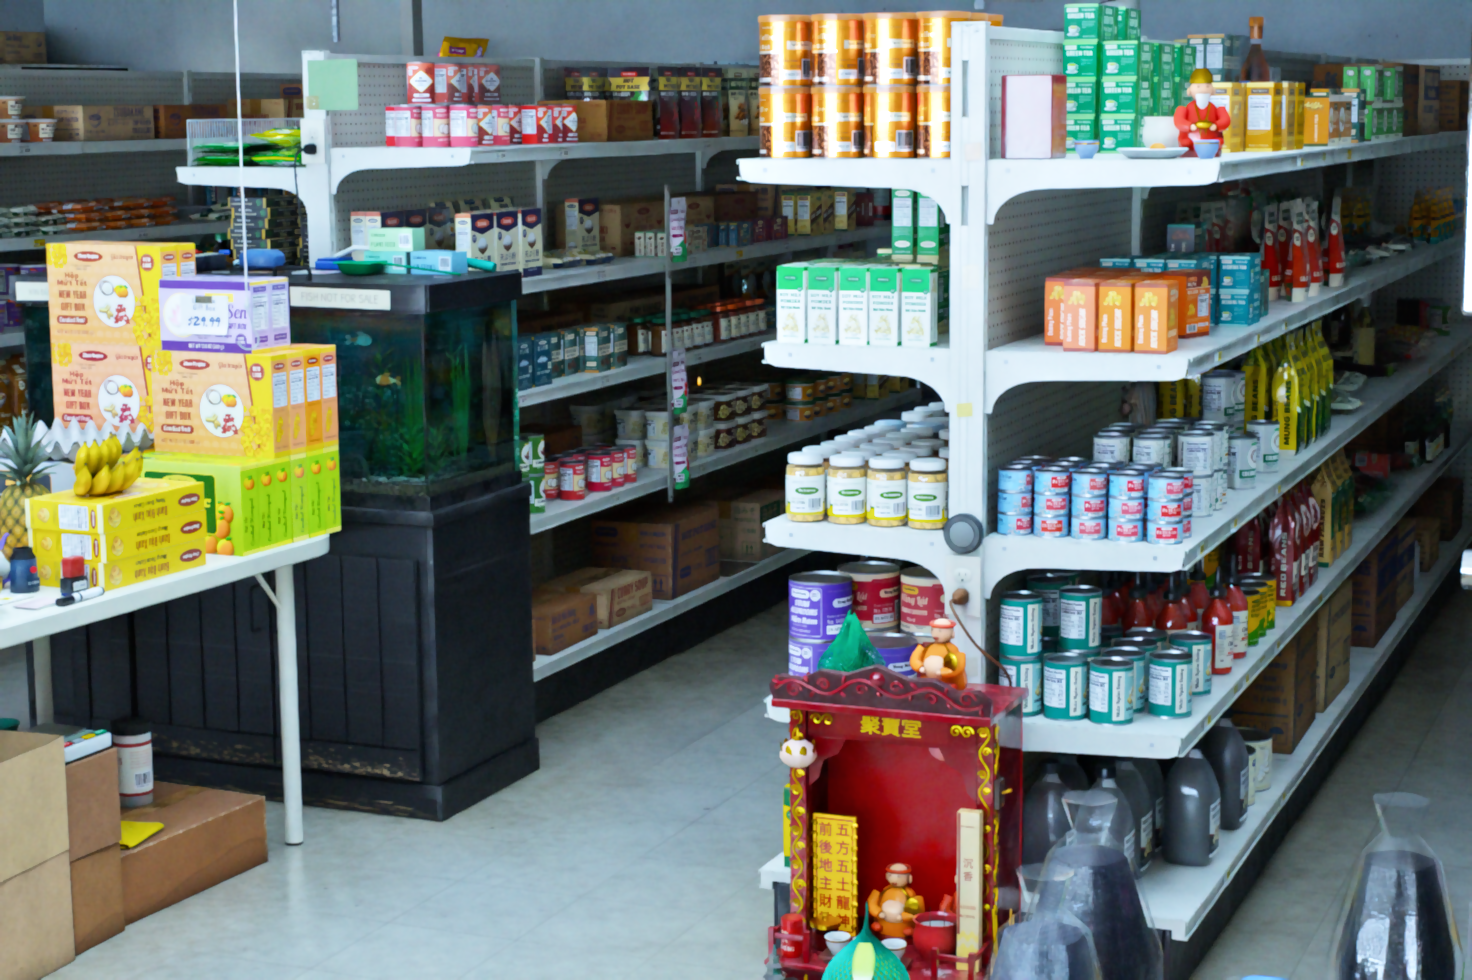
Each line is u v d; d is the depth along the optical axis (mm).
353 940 5112
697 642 7885
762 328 8271
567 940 5100
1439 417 8194
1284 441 5708
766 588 8408
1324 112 5539
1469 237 1016
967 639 4711
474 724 6102
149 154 9297
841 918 4672
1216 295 5094
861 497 4826
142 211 8643
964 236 4597
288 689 5710
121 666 6248
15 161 8595
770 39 4734
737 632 8053
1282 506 5736
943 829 4726
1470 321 9023
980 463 4649
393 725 5957
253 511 5400
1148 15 15223
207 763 6197
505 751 6261
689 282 8689
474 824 5929
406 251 6164
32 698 6403
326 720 6031
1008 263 4804
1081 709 4722
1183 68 5361
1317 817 5926
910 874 4767
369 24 17366
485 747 6161
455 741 6017
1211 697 4895
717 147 7756
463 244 6406
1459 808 5990
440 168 7035
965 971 4512
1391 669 7297
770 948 4585
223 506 5381
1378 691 7069
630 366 7301
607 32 16661
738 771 6378
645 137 7335
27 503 5049
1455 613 8252
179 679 6186
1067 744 4680
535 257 6734
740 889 5421
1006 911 4608
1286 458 5672
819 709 4530
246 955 5027
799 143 4763
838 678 4498
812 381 8735
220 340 5486
